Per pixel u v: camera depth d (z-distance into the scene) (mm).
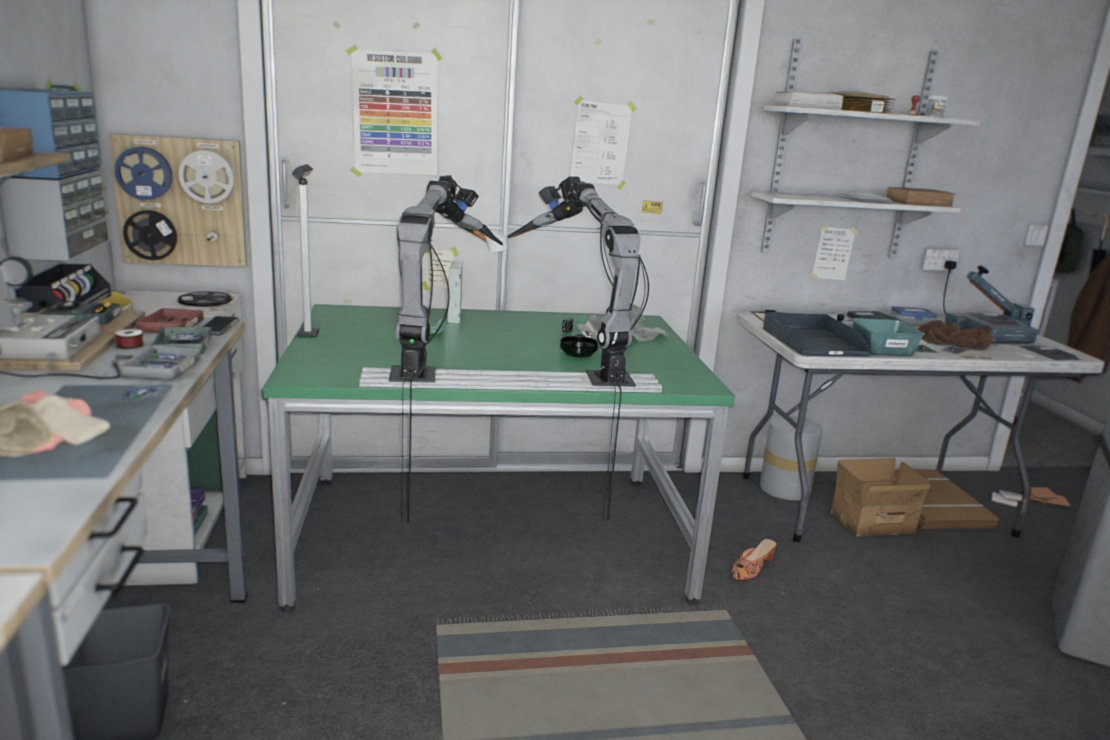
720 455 2427
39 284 2343
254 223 2918
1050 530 3248
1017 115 3231
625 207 3181
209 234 2887
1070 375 2962
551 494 3252
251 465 3229
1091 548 2367
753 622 2530
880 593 2733
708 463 2431
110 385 1690
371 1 2773
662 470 3021
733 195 3148
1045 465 3872
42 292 2220
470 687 2163
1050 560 3021
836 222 3268
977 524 3212
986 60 3138
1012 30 3114
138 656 2034
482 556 2784
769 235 3231
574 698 2150
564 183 2486
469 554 2790
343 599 2500
